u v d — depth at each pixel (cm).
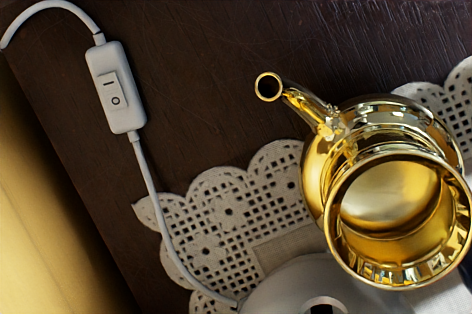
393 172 36.0
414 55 36.7
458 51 36.5
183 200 39.0
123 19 36.9
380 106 31.8
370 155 27.5
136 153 37.6
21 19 36.4
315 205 32.6
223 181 38.7
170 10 36.7
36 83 38.0
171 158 38.6
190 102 37.8
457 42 36.4
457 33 36.3
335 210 28.5
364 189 36.2
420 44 36.6
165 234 37.7
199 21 36.8
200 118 38.0
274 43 36.9
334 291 31.8
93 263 42.4
